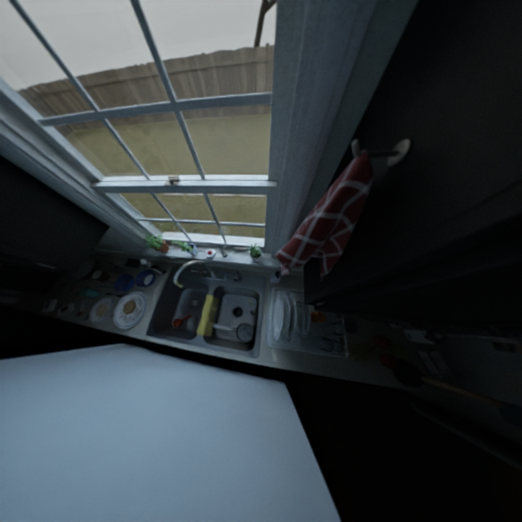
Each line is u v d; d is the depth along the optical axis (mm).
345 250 262
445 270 126
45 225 525
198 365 849
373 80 202
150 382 563
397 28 161
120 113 347
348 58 180
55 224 552
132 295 1016
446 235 110
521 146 76
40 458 237
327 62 186
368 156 164
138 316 944
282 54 233
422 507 969
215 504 225
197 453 309
